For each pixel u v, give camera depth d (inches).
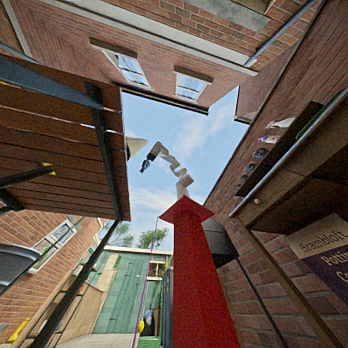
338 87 24.06
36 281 88.14
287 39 41.88
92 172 15.05
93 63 100.02
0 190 16.62
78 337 93.99
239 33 43.86
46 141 12.29
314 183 16.26
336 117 14.16
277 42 43.77
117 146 12.61
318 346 20.14
